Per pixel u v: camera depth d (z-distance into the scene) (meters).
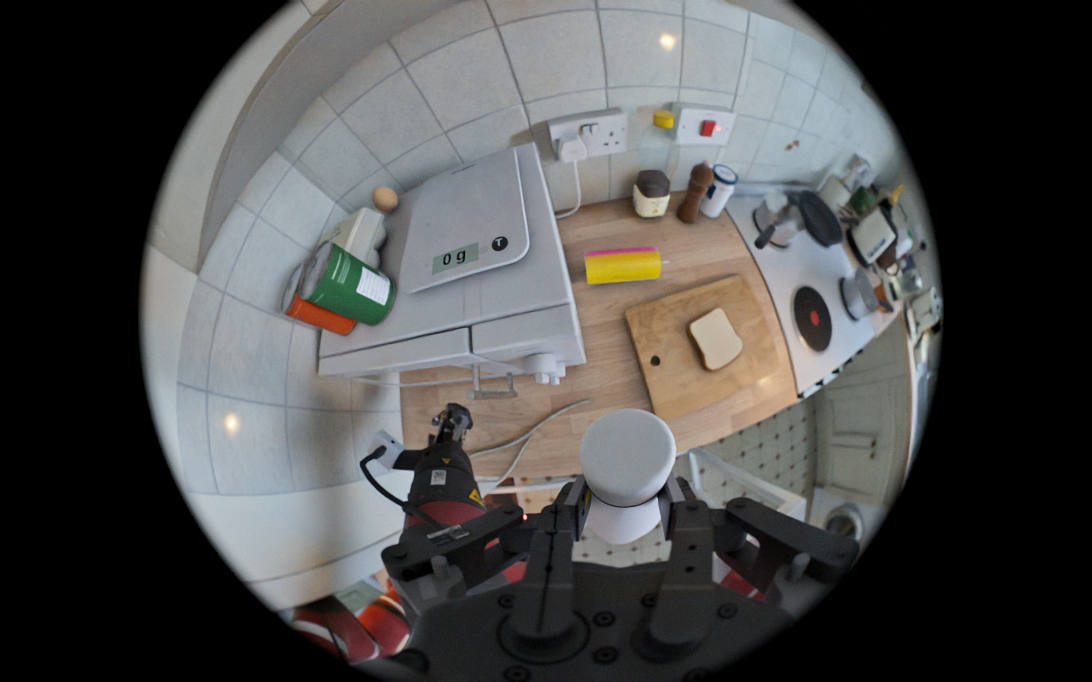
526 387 0.447
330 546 0.152
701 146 0.372
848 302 0.260
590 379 0.425
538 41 0.186
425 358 0.228
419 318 0.244
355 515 0.247
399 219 0.326
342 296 0.192
